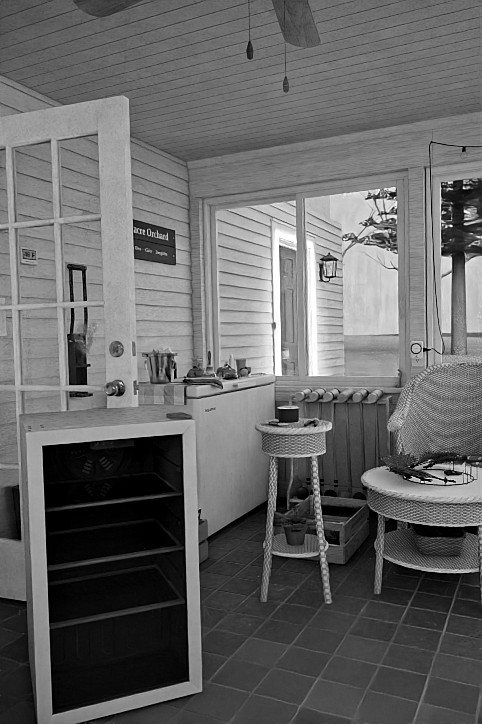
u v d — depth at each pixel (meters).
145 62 2.762
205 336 4.433
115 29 2.462
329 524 2.936
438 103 3.340
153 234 3.938
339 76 2.963
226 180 4.243
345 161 3.869
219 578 2.794
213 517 3.301
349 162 3.858
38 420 1.895
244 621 2.366
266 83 3.022
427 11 2.380
